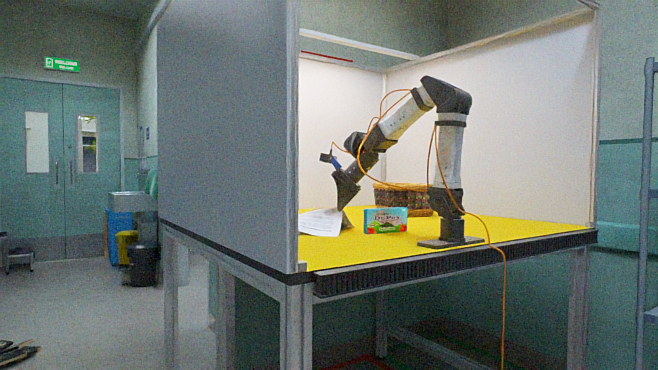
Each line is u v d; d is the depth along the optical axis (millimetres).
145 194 4027
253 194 865
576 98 1484
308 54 2026
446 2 2703
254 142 856
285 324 794
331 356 2276
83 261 4809
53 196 4775
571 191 1503
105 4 4703
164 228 1653
